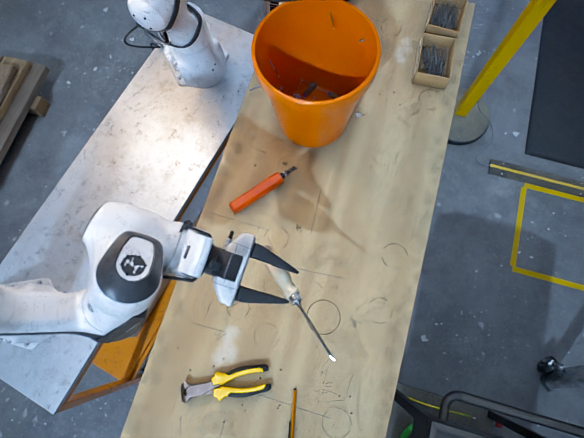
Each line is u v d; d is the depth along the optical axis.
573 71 1.902
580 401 1.513
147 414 0.853
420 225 0.949
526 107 1.860
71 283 1.054
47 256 1.076
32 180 1.831
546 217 1.713
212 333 0.895
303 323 0.896
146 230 0.588
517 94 1.879
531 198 1.738
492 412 1.367
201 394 0.845
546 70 1.908
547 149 1.796
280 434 0.835
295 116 0.825
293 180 0.990
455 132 1.791
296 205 0.972
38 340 0.998
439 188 1.763
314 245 0.943
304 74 1.010
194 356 0.883
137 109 1.191
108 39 2.034
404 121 1.025
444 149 1.001
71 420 1.547
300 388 0.859
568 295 1.622
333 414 0.843
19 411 1.561
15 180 1.834
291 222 0.960
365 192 0.976
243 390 0.844
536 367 1.551
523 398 1.522
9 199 1.809
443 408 0.846
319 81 1.035
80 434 1.533
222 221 0.966
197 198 1.443
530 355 1.564
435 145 1.004
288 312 0.903
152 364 0.881
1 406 1.568
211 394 0.861
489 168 1.774
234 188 0.988
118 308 0.526
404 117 1.028
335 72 0.981
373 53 0.791
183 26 0.954
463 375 1.551
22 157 1.865
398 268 0.923
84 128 1.897
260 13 2.049
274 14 0.801
